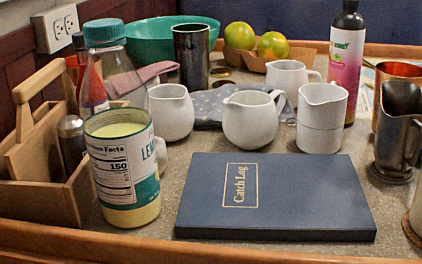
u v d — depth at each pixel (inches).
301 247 16.56
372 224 16.52
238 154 22.14
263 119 22.48
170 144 24.87
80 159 20.42
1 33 23.03
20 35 24.58
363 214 17.14
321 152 22.65
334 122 21.77
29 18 25.71
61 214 17.71
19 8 24.51
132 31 38.94
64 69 21.60
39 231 16.17
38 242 16.39
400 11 54.16
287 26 58.44
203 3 59.22
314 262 14.20
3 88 23.71
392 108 20.74
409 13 54.10
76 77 25.24
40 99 27.85
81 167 18.28
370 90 31.44
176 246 15.20
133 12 44.20
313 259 14.27
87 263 16.14
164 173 22.02
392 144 19.16
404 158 19.24
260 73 35.70
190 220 17.38
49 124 20.43
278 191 18.98
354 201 17.99
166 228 18.01
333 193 18.62
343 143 24.14
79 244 15.91
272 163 21.19
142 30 39.87
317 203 18.02
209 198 18.73
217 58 40.07
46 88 28.52
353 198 18.19
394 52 38.90
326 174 20.05
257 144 23.10
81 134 20.11
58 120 21.41
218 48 42.23
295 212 17.54
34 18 25.67
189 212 17.87
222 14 59.18
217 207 18.11
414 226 16.48
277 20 58.45
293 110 27.05
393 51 38.88
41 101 28.00
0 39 22.68
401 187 19.86
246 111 22.32
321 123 21.76
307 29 58.09
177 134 24.20
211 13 59.57
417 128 17.51
